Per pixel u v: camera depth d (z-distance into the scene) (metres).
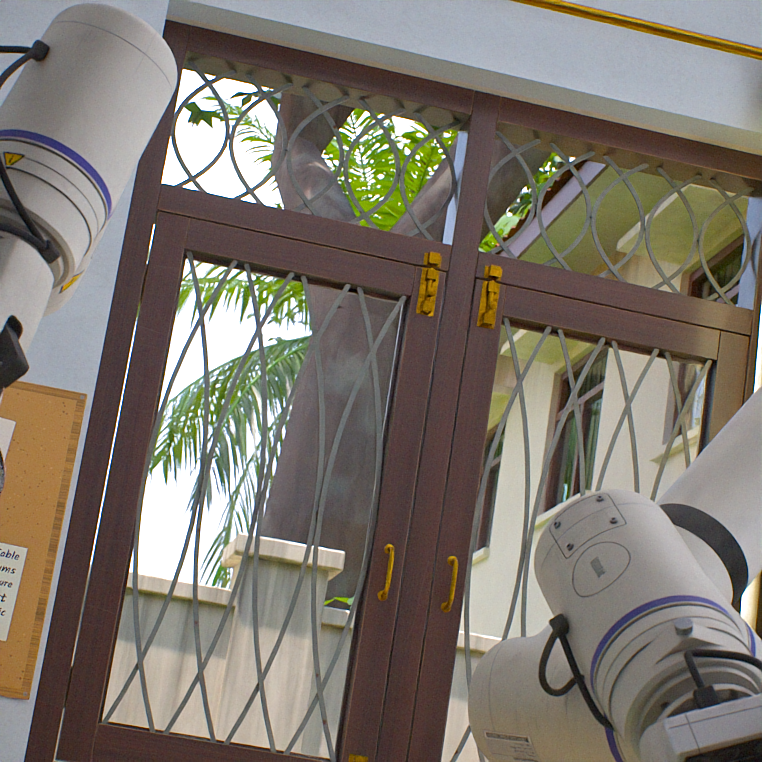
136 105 1.389
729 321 3.683
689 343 3.656
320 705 3.377
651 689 1.205
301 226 3.548
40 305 1.302
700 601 1.251
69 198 1.331
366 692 3.389
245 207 3.534
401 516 3.470
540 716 1.433
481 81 3.639
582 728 1.407
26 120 1.346
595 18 3.554
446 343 3.557
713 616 1.242
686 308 3.670
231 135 3.601
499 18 3.614
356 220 3.620
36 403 3.270
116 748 3.282
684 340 3.655
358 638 3.418
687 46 3.682
